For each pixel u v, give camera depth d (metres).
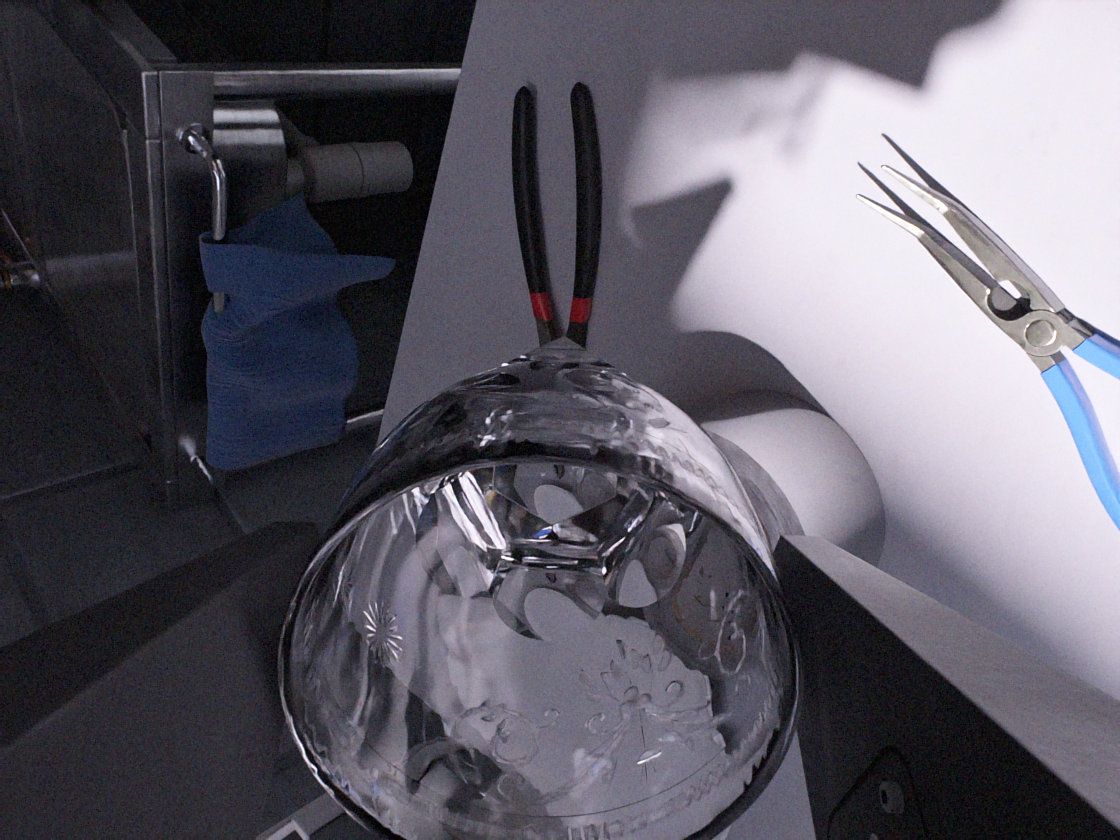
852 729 0.098
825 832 0.107
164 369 0.727
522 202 0.473
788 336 0.383
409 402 0.669
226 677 0.097
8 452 0.879
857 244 0.344
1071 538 0.315
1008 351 0.312
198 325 0.719
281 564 0.116
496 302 0.542
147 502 0.885
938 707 0.077
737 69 0.362
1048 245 0.291
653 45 0.391
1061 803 0.058
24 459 0.878
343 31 1.216
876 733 0.091
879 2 0.310
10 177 0.954
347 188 0.985
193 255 0.667
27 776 0.061
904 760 0.083
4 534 0.812
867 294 0.348
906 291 0.335
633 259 0.441
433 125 1.447
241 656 0.102
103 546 0.833
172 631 0.083
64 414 0.936
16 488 0.851
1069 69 0.272
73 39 0.632
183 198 0.627
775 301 0.382
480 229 0.532
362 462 1.016
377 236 1.397
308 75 0.642
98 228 0.965
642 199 0.424
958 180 0.307
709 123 0.381
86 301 0.969
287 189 0.938
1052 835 0.059
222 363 0.687
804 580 0.118
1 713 0.063
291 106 1.243
